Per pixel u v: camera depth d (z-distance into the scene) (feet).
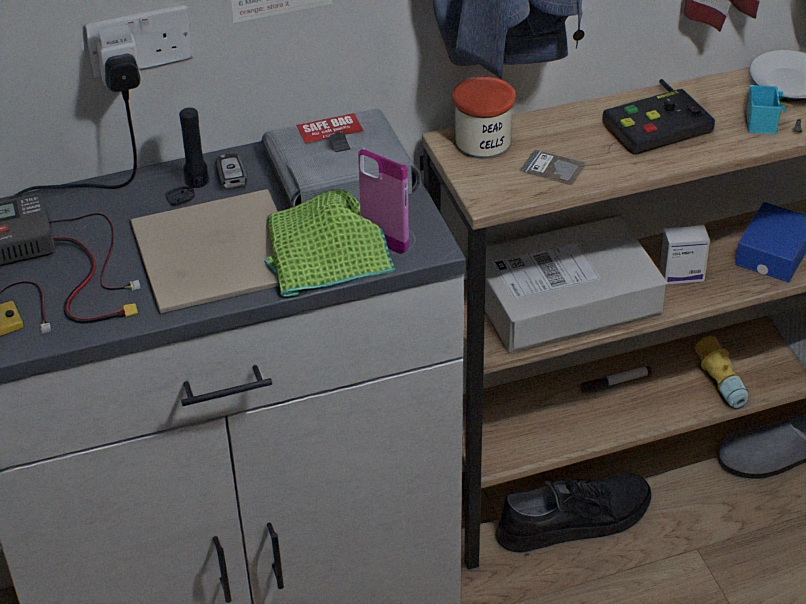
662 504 9.541
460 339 7.321
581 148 7.872
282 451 7.408
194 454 7.232
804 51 8.568
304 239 6.908
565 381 9.356
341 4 7.428
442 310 7.166
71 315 6.726
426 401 7.511
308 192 7.124
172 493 7.348
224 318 6.751
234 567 7.825
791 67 8.359
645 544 9.306
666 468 9.763
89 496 7.184
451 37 7.498
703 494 9.592
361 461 7.630
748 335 9.624
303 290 6.847
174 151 7.647
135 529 7.422
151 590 7.736
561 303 8.178
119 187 7.400
